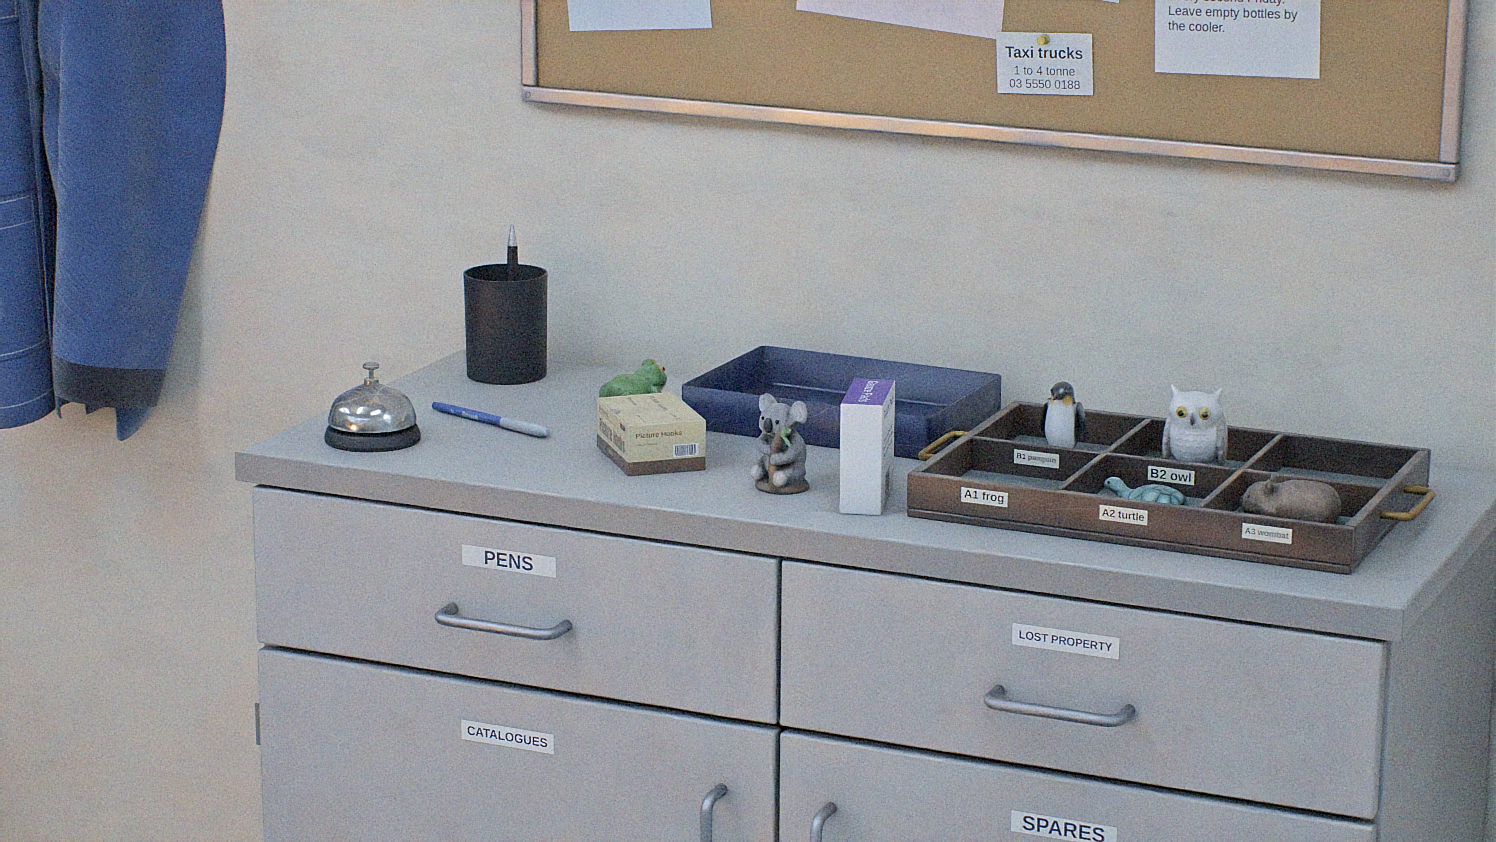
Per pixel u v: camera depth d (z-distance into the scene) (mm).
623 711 3007
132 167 3500
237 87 3523
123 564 3722
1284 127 3079
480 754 3078
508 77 3395
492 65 3399
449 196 3453
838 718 2924
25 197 3534
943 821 2906
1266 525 2796
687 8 3286
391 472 3048
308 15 3470
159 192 3540
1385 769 2756
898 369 3266
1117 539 2851
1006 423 3104
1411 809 2859
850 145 3265
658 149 3347
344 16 3453
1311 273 3113
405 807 3124
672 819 3013
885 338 3297
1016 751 2863
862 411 2905
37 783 3840
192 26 3516
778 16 3251
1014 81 3170
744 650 2945
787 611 2919
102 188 3479
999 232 3225
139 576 3717
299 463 3081
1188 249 3155
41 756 3828
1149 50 3113
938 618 2864
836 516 2925
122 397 3526
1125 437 3025
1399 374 3102
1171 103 3116
